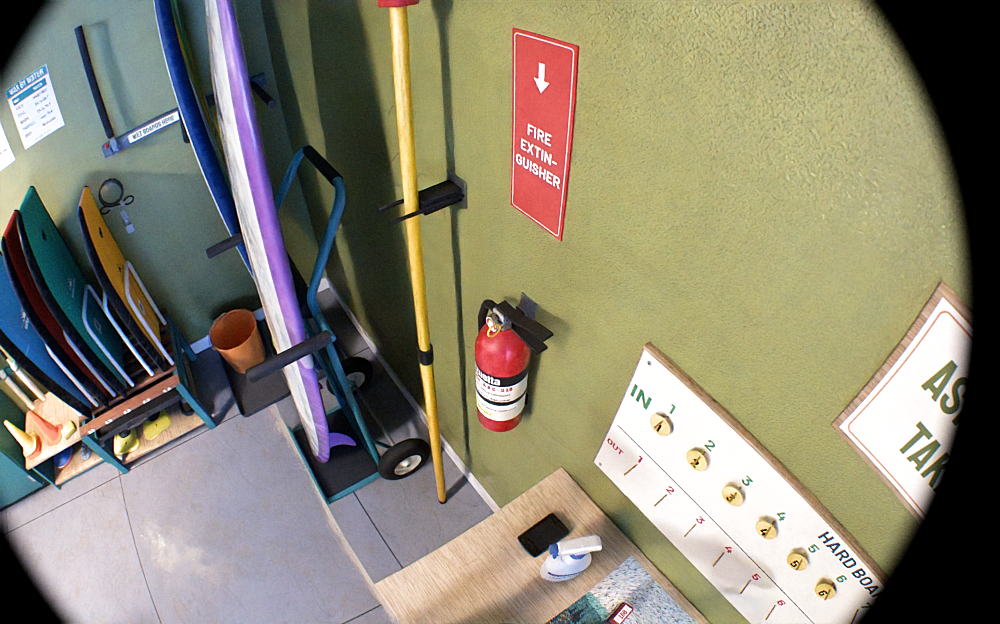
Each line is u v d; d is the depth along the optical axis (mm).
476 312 1077
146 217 1849
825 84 250
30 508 1591
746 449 487
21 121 1130
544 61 525
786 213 347
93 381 1605
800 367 391
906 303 252
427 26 701
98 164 1533
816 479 402
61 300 1320
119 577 1452
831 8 205
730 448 514
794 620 454
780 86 291
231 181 1075
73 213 1560
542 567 825
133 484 1840
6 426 1511
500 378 874
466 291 1073
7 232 1078
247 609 1465
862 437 322
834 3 200
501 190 761
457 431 1736
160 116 1593
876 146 232
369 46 919
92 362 1488
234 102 742
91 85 1250
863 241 279
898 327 266
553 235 689
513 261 834
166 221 1934
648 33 382
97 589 1369
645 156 474
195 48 1532
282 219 2362
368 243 1620
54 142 1314
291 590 1552
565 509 963
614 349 686
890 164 226
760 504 487
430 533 1758
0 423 1458
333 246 2205
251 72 1772
